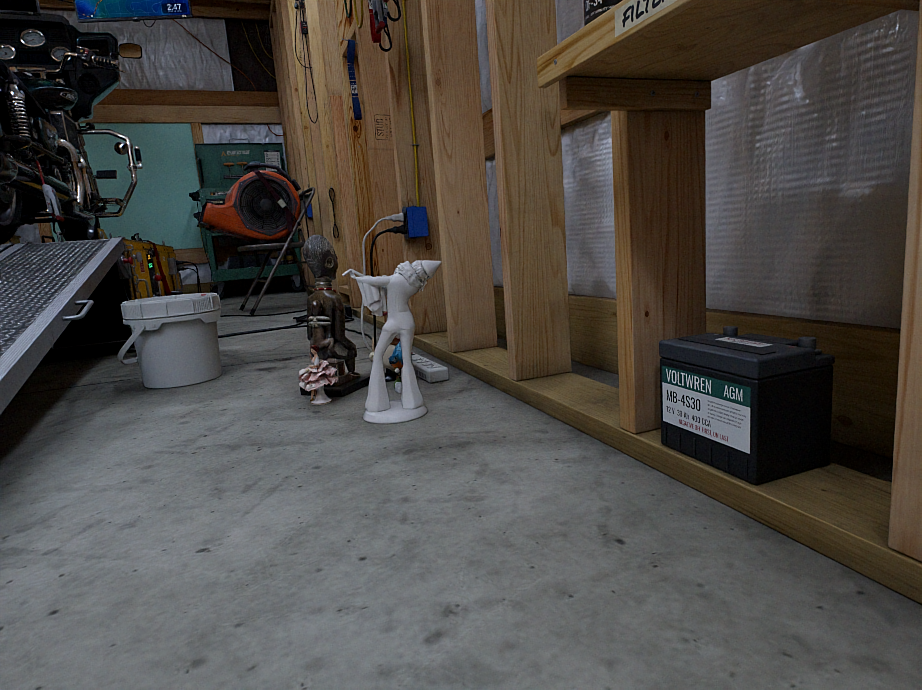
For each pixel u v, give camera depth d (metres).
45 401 1.573
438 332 2.016
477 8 1.884
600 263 1.416
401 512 0.757
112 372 1.934
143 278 2.579
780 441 0.676
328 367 1.338
